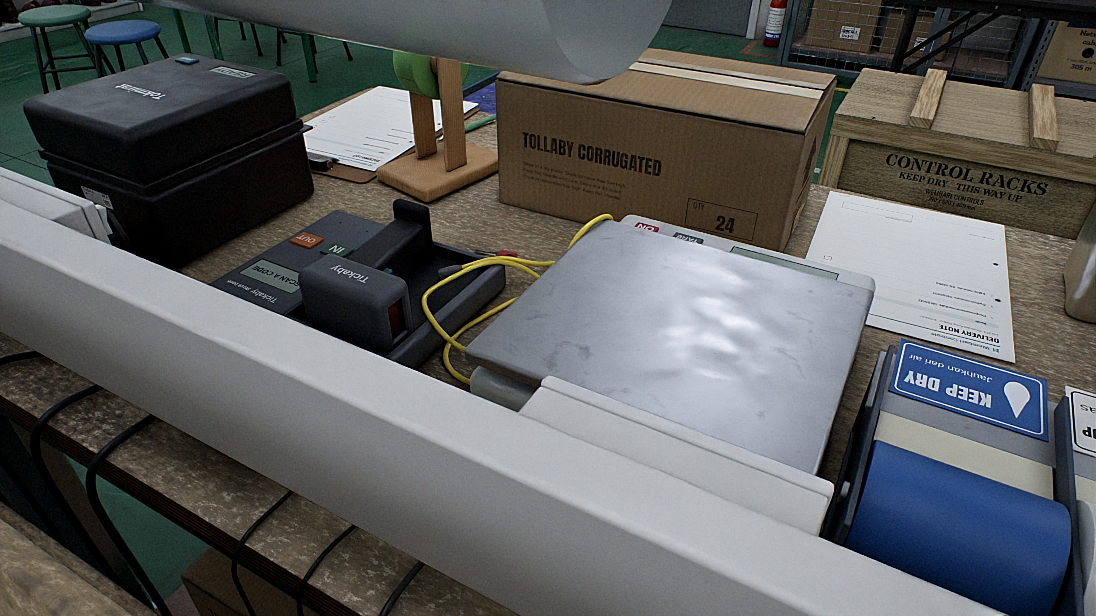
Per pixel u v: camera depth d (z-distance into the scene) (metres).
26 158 3.076
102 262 0.423
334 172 0.982
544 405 0.343
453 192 0.942
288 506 0.521
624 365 0.509
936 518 0.397
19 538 0.213
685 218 0.799
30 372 0.641
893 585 0.251
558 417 0.337
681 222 0.804
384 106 1.188
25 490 0.696
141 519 1.535
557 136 0.822
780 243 0.763
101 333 0.438
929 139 2.026
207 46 4.497
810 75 0.817
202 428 0.436
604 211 0.846
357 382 0.337
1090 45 3.605
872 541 0.410
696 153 0.752
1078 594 0.357
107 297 0.405
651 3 0.359
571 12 0.287
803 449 0.443
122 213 0.762
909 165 2.108
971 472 0.426
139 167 0.704
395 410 0.322
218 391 0.396
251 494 0.529
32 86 3.849
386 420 0.321
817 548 0.263
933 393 0.500
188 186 0.755
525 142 0.848
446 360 0.650
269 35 4.718
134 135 0.689
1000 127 2.029
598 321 0.552
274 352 0.355
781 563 0.258
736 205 0.761
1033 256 0.817
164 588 1.401
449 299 0.704
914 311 0.723
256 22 0.396
